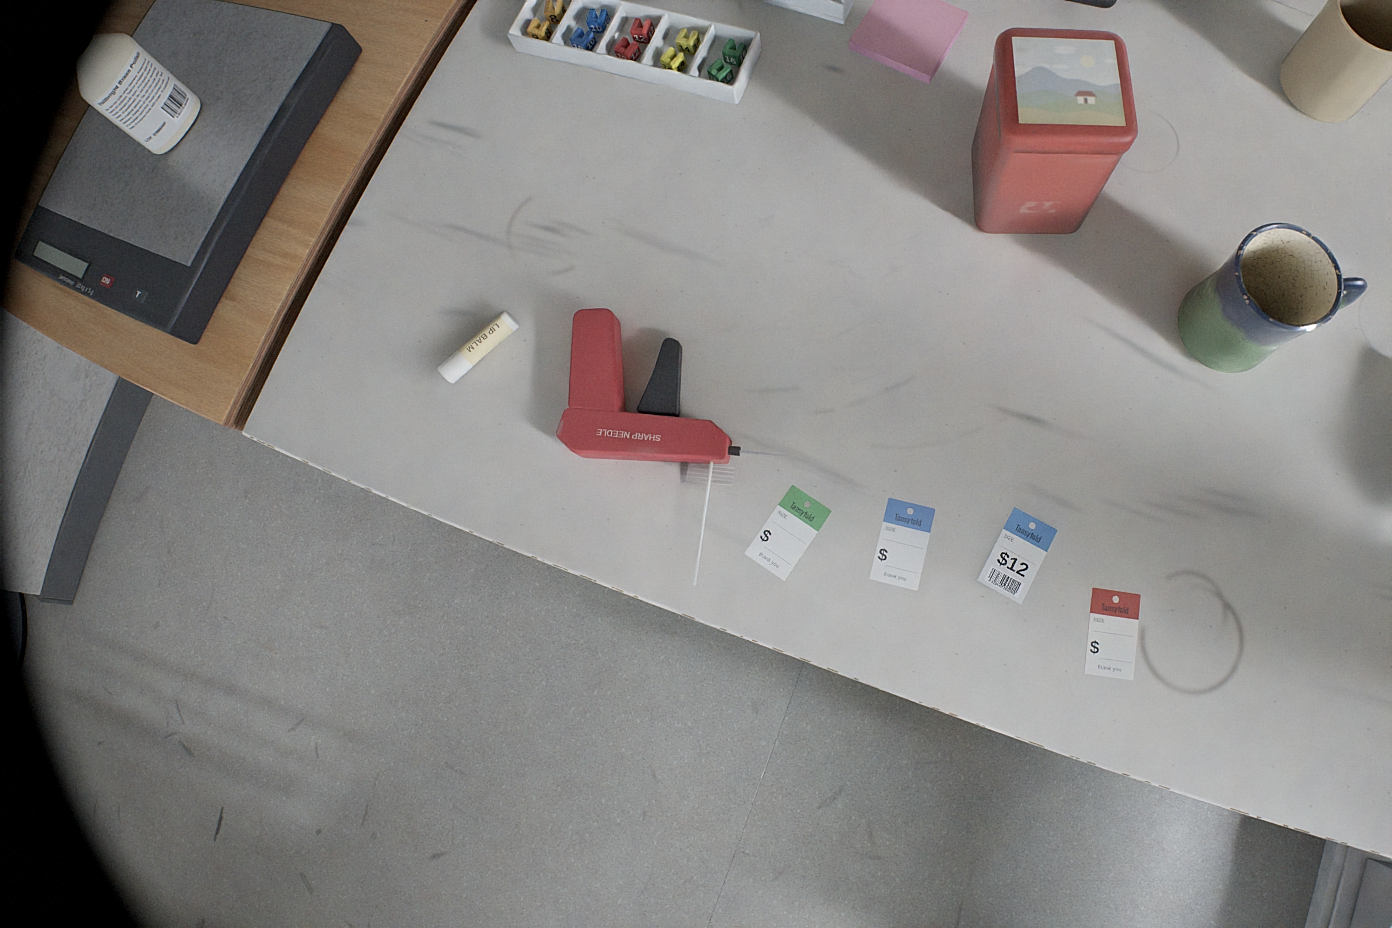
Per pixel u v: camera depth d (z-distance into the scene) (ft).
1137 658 1.707
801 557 1.750
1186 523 1.774
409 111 2.089
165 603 4.557
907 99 2.011
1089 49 1.551
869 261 1.909
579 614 4.589
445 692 4.477
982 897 4.260
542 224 1.926
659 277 1.896
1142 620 1.725
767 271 1.901
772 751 4.430
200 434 4.808
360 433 1.805
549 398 1.827
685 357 1.851
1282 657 1.708
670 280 1.894
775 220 1.931
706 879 4.270
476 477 1.784
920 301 1.887
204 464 4.763
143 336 1.858
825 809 4.363
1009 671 1.700
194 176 1.811
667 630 4.573
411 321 1.868
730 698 4.492
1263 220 1.945
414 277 1.894
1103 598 1.733
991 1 2.085
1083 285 1.900
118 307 1.742
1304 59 1.900
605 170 1.960
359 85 2.023
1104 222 1.938
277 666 4.489
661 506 1.773
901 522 1.767
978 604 1.731
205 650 4.499
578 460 1.795
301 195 1.947
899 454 1.804
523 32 2.032
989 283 1.899
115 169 1.822
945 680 1.694
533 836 4.306
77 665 4.443
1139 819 4.356
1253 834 4.333
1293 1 2.076
